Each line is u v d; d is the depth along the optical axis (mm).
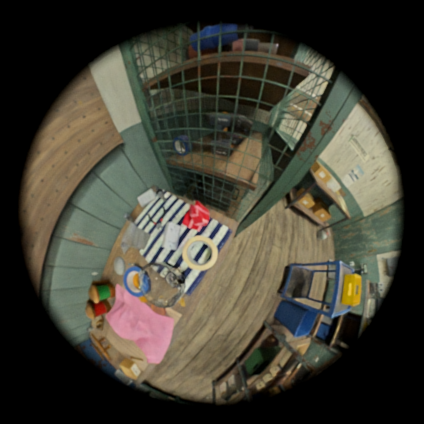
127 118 121
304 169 137
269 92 104
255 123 868
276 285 820
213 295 818
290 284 679
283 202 1466
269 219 1295
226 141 357
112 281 187
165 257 279
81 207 103
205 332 518
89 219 141
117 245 276
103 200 191
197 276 257
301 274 714
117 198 257
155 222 329
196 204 338
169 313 176
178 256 285
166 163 422
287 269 911
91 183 123
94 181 132
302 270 740
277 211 1367
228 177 353
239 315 656
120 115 92
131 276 203
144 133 226
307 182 1108
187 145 345
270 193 270
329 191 574
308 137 75
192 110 341
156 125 235
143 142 251
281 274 889
